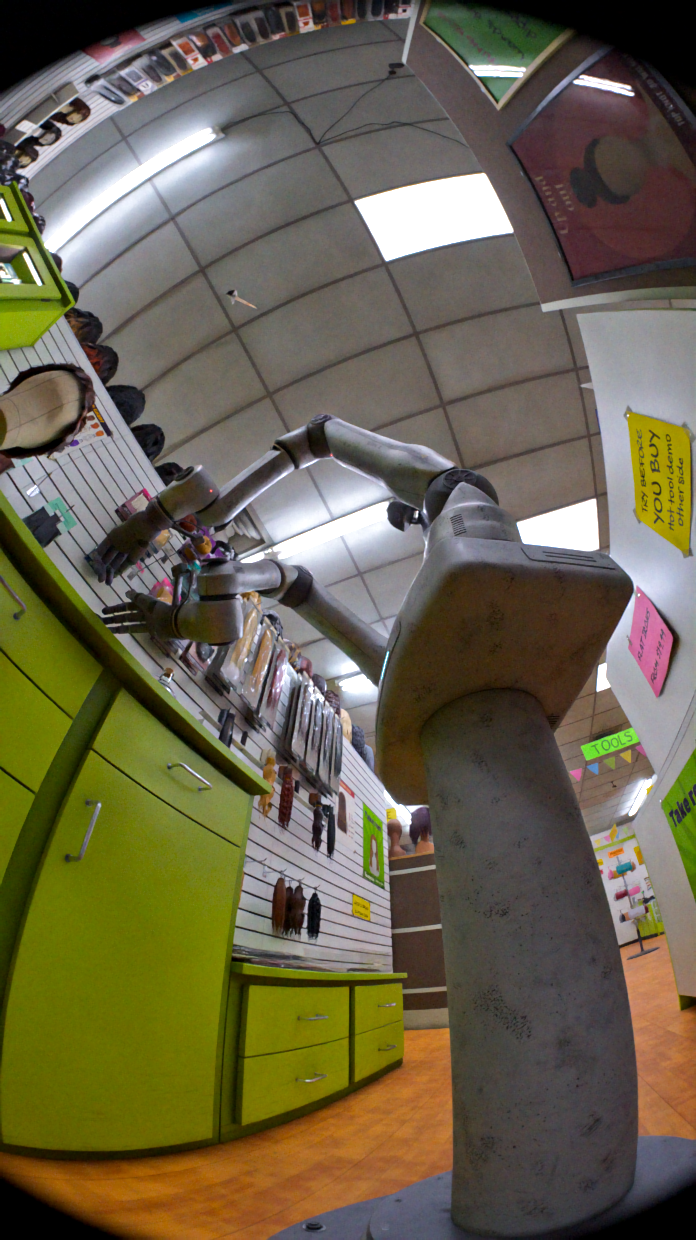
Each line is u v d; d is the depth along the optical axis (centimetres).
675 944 77.7
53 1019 22.5
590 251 50.1
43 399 45.6
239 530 340.2
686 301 164.7
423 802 61.9
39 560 47.7
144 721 64.6
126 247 161.3
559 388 244.9
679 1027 46.4
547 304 84.6
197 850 64.5
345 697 481.1
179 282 191.0
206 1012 45.1
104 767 52.5
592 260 52.0
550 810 30.6
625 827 878.6
